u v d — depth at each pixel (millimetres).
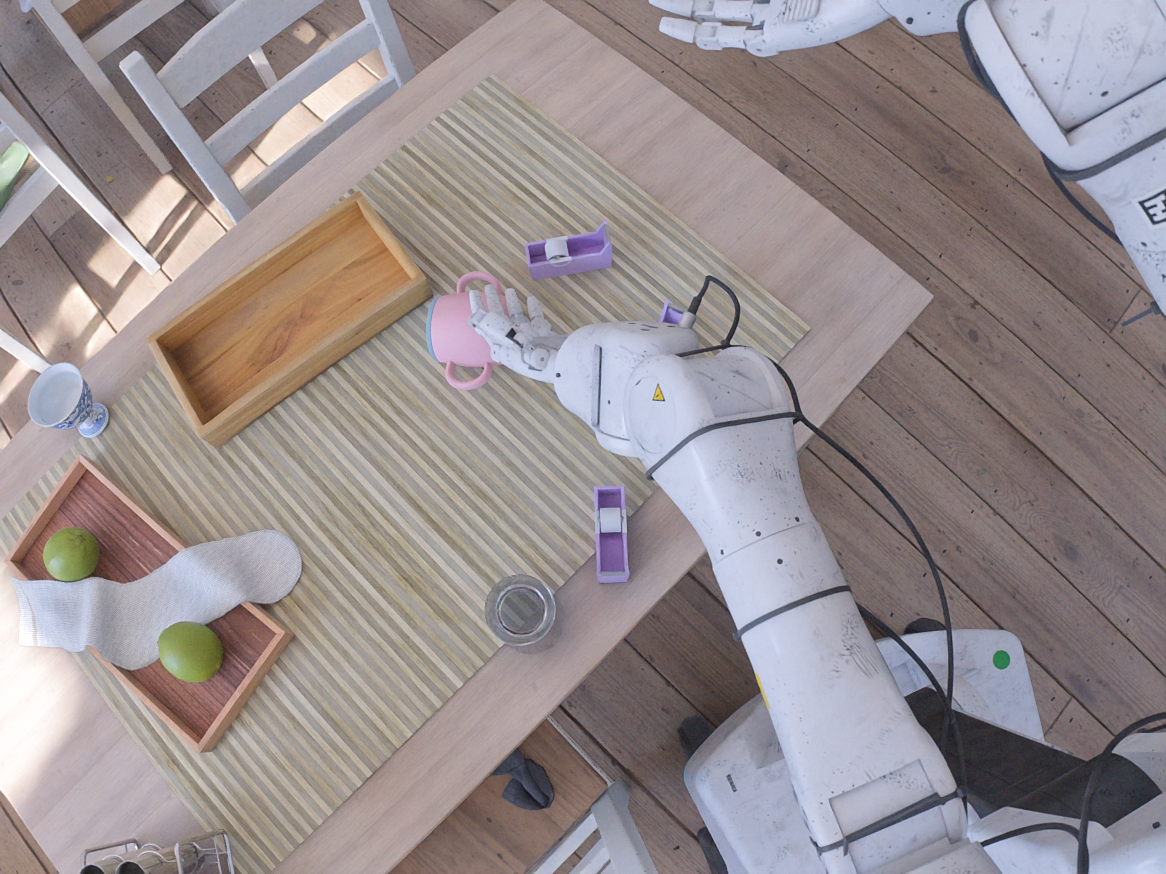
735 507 565
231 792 835
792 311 990
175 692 859
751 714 1230
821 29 475
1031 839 562
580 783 1110
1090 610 1597
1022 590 1615
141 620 879
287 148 1969
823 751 501
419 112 1089
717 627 1613
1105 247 1847
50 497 906
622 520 885
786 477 580
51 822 823
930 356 1771
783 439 593
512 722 858
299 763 845
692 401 571
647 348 637
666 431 590
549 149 1062
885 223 1871
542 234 1024
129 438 958
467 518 922
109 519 919
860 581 1632
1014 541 1646
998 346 1775
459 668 873
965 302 1808
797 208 1032
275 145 1973
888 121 1956
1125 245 411
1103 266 1832
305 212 1047
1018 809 651
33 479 947
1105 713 1532
